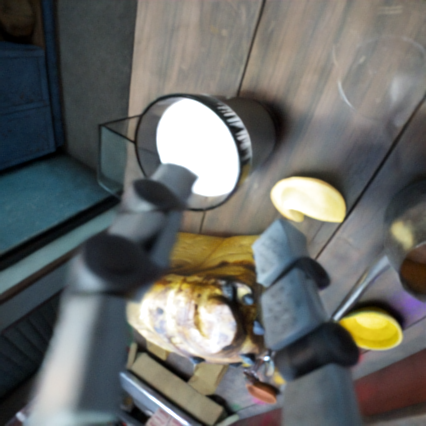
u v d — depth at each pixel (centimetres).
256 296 20.3
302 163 22.1
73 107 151.9
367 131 17.8
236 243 28.4
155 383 65.6
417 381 21.7
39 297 106.4
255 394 48.7
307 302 6.1
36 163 164.9
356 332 26.5
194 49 21.5
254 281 20.4
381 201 19.8
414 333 23.8
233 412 70.5
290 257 7.9
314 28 16.0
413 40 13.3
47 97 143.7
